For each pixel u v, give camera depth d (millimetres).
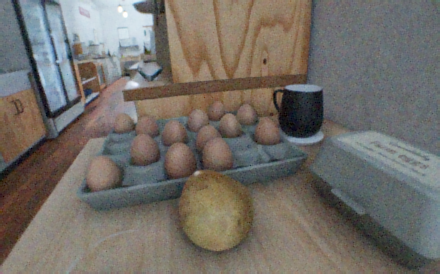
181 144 276
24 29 2161
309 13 539
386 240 179
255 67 555
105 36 8368
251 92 577
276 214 246
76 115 3377
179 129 359
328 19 509
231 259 194
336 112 536
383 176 180
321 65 563
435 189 151
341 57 491
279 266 185
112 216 251
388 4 359
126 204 264
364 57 430
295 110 393
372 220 187
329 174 240
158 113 534
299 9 529
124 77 8757
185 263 192
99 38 7794
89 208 265
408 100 355
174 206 267
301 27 547
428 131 329
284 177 315
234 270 184
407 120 361
